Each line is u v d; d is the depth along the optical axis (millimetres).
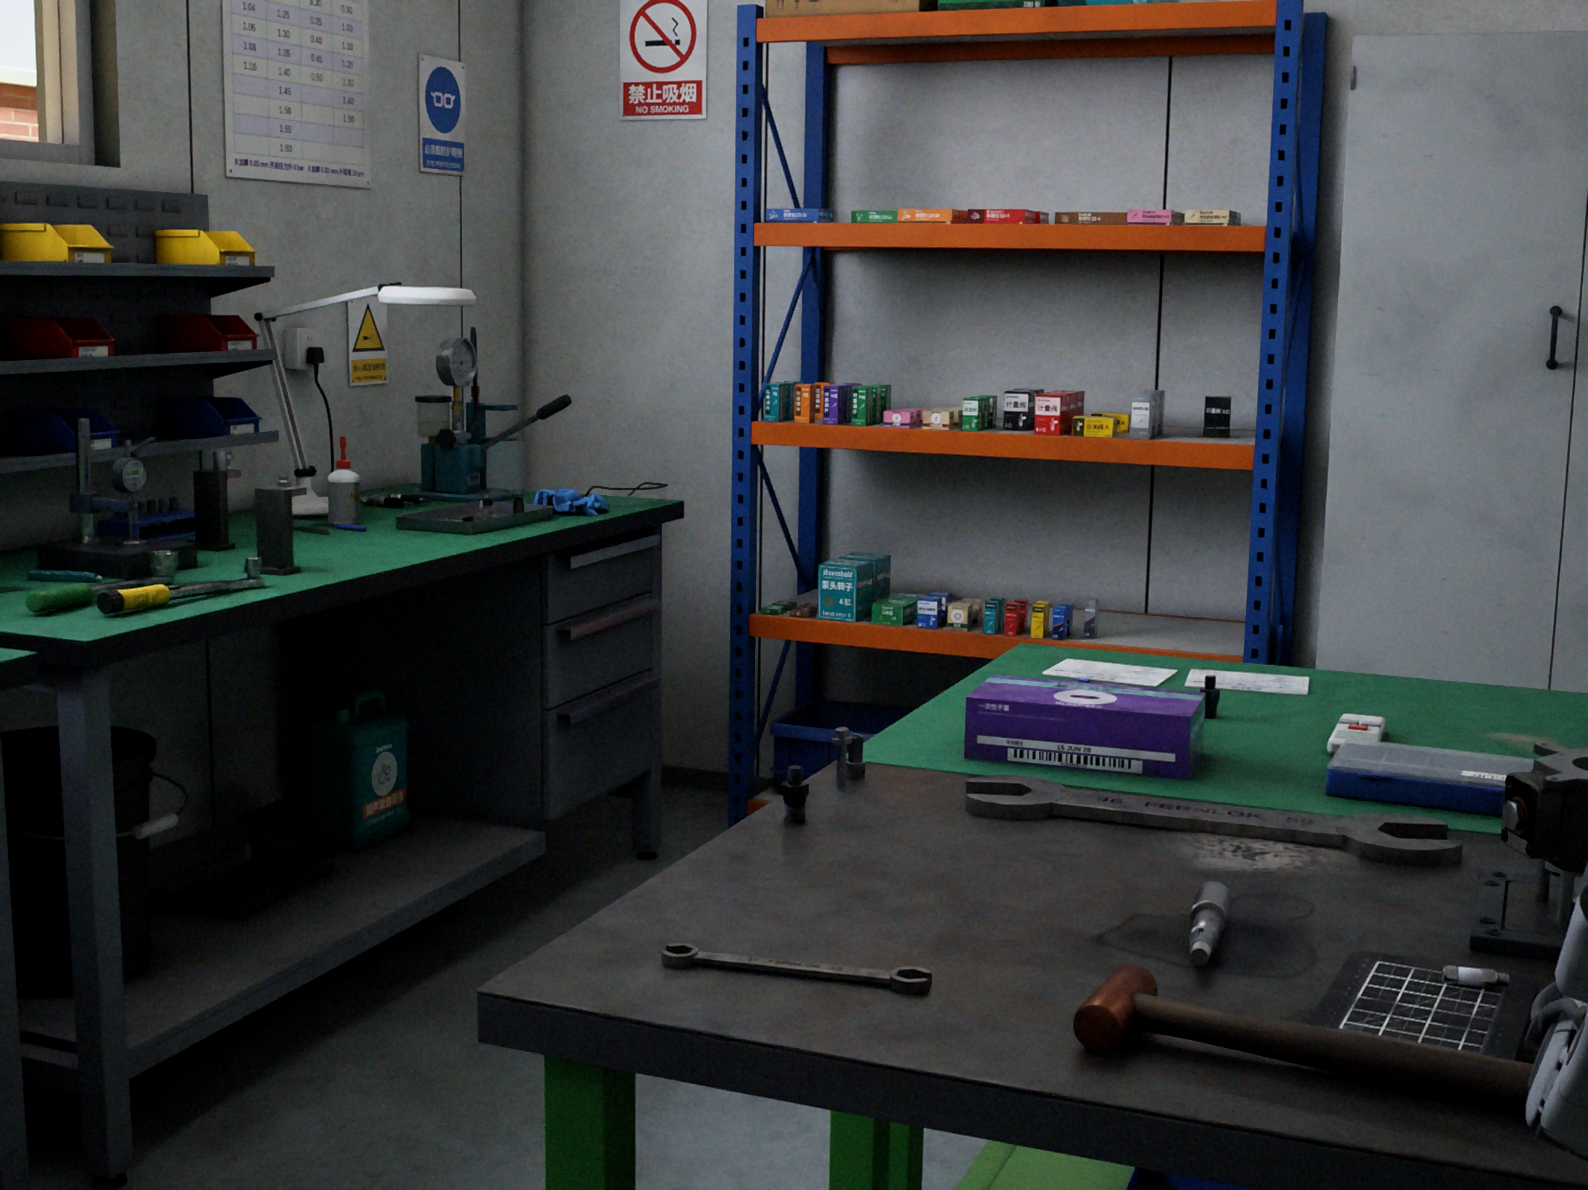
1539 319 3525
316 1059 3134
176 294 3593
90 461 3086
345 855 3613
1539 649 3612
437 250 4466
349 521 3671
